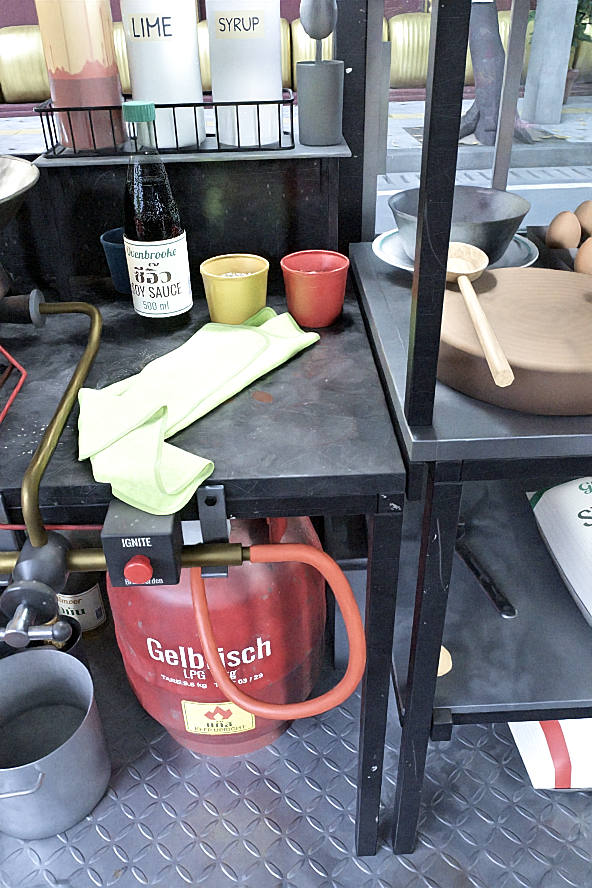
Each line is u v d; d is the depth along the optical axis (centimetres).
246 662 87.0
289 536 90.4
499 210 88.3
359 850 88.6
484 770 99.0
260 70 76.0
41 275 97.0
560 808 94.1
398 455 59.0
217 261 81.7
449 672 80.5
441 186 46.9
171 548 53.4
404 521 103.1
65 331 81.8
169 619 84.3
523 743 98.1
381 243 88.6
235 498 58.0
